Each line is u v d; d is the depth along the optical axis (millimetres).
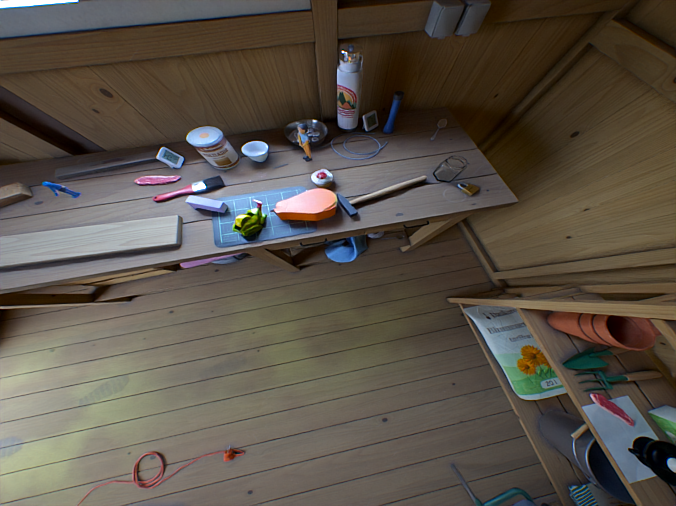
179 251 581
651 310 466
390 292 1377
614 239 780
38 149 676
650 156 643
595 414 687
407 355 1234
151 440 1085
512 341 1075
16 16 409
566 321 717
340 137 750
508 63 724
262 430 1100
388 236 1300
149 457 1059
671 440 657
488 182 671
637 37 580
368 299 1360
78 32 442
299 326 1297
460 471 1036
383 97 762
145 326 1299
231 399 1152
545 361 1030
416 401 1147
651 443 633
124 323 1306
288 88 667
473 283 1399
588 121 752
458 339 1267
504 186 665
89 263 568
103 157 715
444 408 1135
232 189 662
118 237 575
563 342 771
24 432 1098
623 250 766
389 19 516
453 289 1384
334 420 1116
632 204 709
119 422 1115
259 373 1200
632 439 662
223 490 1011
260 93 665
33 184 672
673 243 651
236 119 739
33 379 1191
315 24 499
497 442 1081
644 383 721
